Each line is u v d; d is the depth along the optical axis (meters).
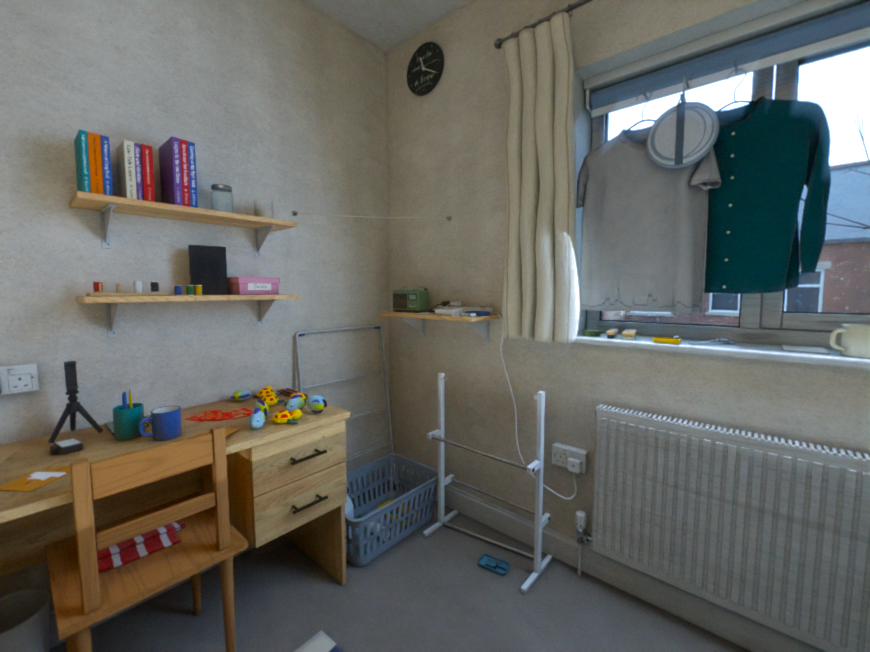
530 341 1.760
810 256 1.187
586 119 1.680
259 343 1.787
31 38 1.191
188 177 1.376
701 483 1.288
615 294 1.533
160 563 1.070
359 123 2.151
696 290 1.367
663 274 1.423
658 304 1.437
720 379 1.298
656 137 1.350
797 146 1.191
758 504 1.191
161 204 1.300
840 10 1.143
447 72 1.981
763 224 1.259
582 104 1.638
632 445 1.426
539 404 1.553
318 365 2.030
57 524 1.259
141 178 1.297
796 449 1.129
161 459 1.003
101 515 1.344
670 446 1.343
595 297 1.577
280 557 1.732
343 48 2.048
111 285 1.371
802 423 1.168
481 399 1.962
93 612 0.905
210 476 1.508
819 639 1.118
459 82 1.935
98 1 1.304
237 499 1.335
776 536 1.168
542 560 1.690
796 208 1.201
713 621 1.338
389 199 2.327
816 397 1.144
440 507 1.952
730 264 1.327
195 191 1.399
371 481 2.122
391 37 2.140
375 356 2.326
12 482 0.935
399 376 2.362
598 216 1.562
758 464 1.186
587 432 1.610
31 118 1.201
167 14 1.454
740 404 1.266
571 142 1.453
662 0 1.341
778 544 1.164
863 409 1.081
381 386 2.374
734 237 1.308
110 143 1.349
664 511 1.372
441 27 1.989
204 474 1.555
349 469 2.219
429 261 2.142
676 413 1.390
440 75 2.002
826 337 1.270
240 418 1.421
